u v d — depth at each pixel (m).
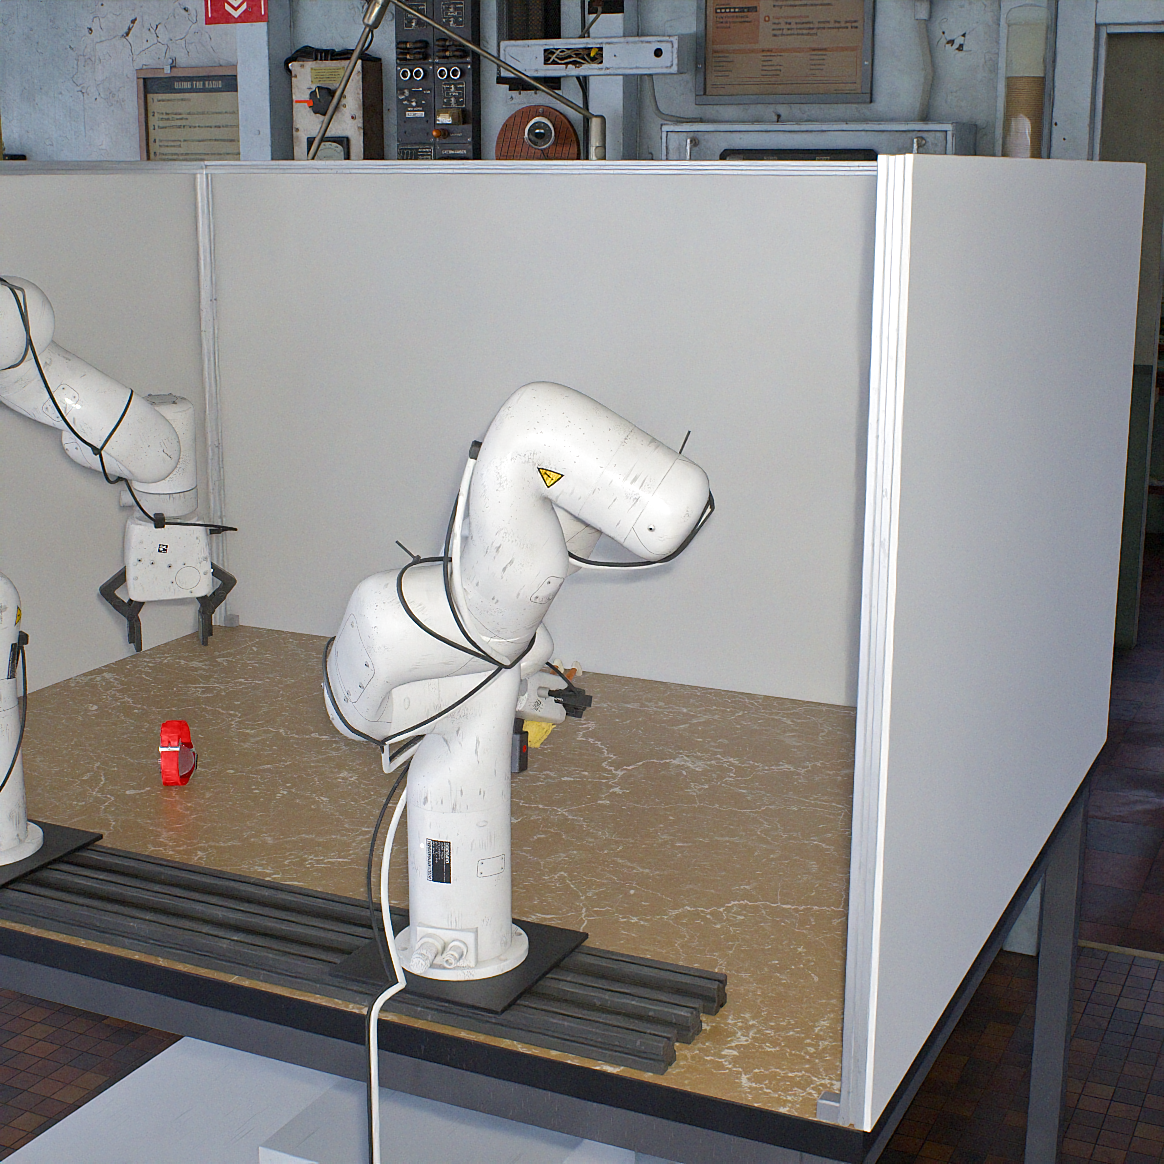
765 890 1.893
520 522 1.367
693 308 2.519
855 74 3.638
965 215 1.396
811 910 1.842
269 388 2.859
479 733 1.569
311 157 3.719
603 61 3.729
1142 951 3.875
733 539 2.565
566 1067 1.528
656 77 3.827
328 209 2.744
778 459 2.511
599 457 1.351
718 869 1.950
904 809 1.406
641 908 1.846
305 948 1.677
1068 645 2.034
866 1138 1.430
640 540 1.363
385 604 1.436
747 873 1.939
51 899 1.785
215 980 1.682
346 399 2.800
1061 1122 2.496
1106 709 2.361
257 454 2.896
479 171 2.597
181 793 2.179
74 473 2.632
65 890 1.851
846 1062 1.411
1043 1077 2.470
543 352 2.635
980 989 3.702
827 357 2.450
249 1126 2.718
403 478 2.785
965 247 1.406
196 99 4.333
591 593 2.683
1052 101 3.484
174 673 2.696
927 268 1.307
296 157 4.142
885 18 3.594
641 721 2.470
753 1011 1.620
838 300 2.426
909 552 1.340
